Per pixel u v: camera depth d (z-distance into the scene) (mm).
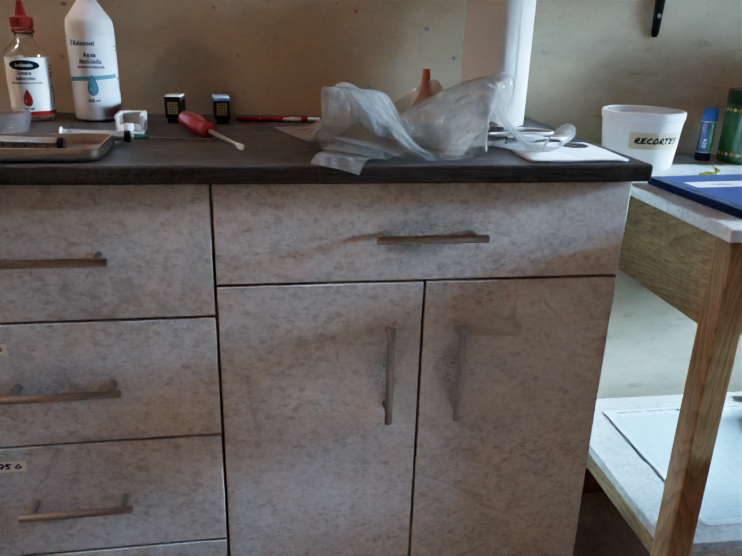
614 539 1458
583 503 1563
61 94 1149
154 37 1140
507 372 953
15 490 905
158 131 1000
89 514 894
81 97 1054
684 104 1315
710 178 1078
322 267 860
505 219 874
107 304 836
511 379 958
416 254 873
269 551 999
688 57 1285
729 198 954
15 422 872
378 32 1189
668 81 1295
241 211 821
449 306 905
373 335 904
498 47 1093
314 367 907
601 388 1515
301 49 1180
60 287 821
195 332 866
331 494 981
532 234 887
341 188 829
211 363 883
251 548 993
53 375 858
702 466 1014
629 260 1160
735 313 930
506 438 992
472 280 898
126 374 872
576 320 941
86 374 864
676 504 1036
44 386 861
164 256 826
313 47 1182
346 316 888
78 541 946
